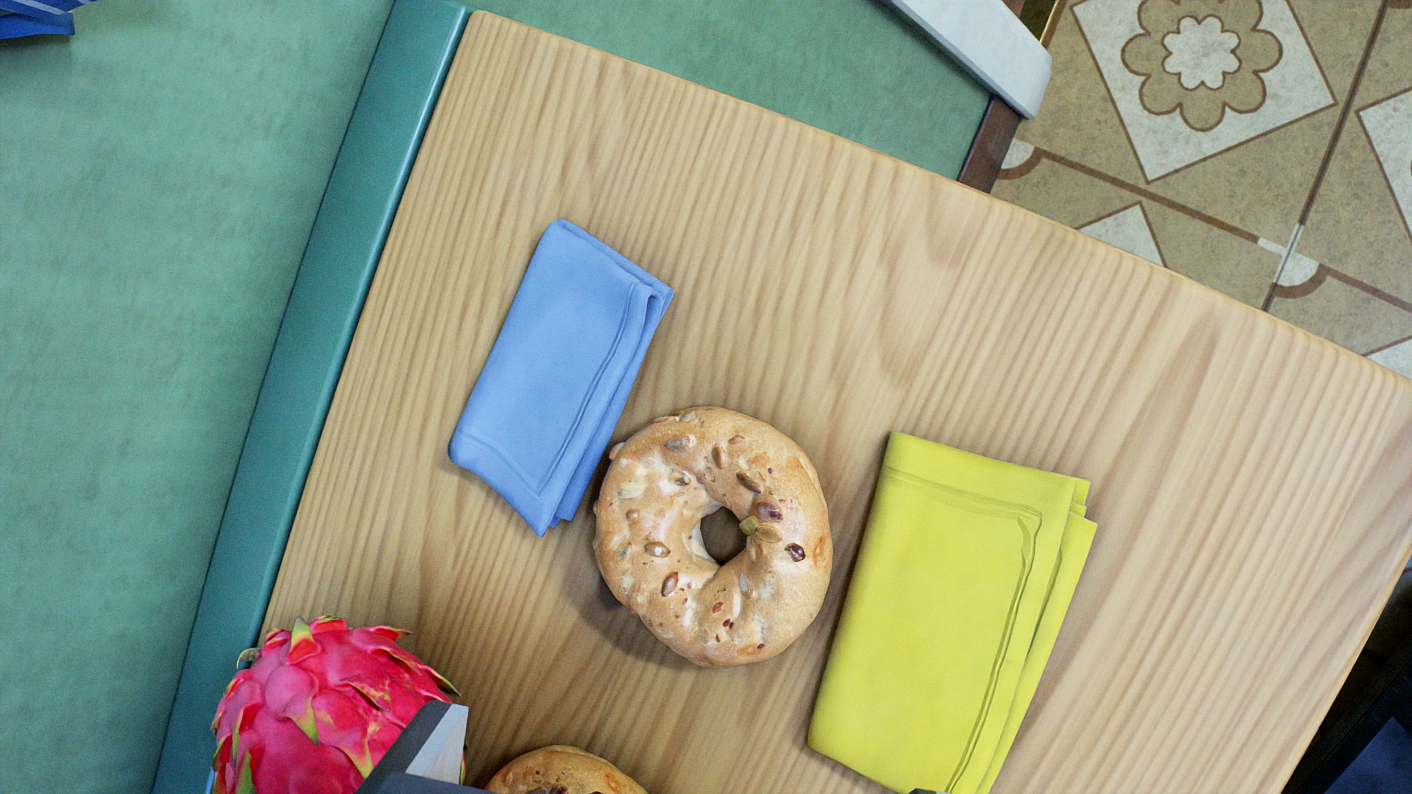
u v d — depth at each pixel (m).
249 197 0.494
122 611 0.531
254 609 0.546
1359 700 0.909
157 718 0.578
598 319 0.436
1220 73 1.065
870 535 0.382
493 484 0.463
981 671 0.365
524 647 0.465
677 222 0.432
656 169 0.436
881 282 0.393
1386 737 0.819
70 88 0.402
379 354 0.505
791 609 0.382
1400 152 0.980
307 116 0.499
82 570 0.502
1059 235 0.363
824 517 0.386
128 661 0.547
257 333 0.531
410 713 0.429
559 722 0.456
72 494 0.481
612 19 0.629
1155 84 1.097
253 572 0.546
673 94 0.433
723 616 0.391
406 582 0.496
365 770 0.401
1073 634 0.360
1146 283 0.349
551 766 0.428
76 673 0.522
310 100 0.497
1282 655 0.327
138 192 0.447
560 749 0.441
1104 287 0.356
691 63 0.703
